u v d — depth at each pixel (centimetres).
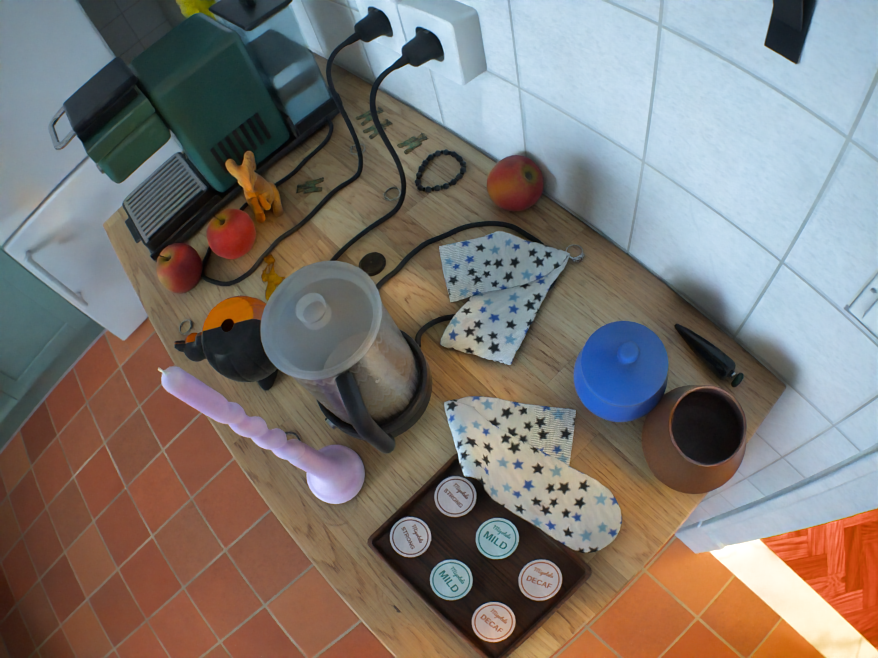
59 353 169.8
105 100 50.5
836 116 26.0
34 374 158.1
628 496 48.2
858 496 47.7
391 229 65.5
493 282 59.6
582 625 43.6
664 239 51.8
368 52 71.4
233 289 65.8
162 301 67.2
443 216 65.1
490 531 45.7
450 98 64.7
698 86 34.2
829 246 33.7
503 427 52.9
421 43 49.9
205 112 59.7
